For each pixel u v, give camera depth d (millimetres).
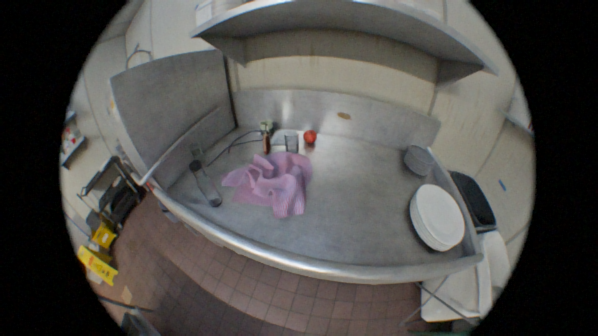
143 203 1271
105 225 520
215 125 721
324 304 716
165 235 1015
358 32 421
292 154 586
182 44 564
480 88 243
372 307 633
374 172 555
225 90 723
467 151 522
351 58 526
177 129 474
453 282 286
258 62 646
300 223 395
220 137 788
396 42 384
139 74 203
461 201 305
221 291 742
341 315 629
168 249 905
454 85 358
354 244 336
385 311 574
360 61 522
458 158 591
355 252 318
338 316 626
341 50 512
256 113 826
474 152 488
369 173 551
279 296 774
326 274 231
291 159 588
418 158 497
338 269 231
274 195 439
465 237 226
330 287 822
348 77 597
